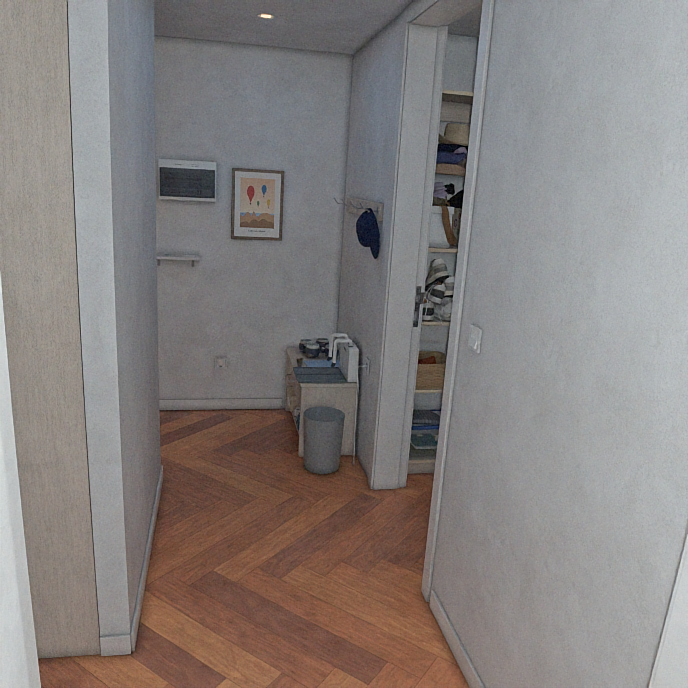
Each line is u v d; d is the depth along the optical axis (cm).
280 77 391.2
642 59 124.8
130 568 213.1
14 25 156.7
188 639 220.9
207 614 234.5
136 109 222.6
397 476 340.6
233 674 206.4
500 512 188.2
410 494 337.1
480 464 202.8
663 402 119.3
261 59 386.1
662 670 88.1
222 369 434.7
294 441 396.2
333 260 429.9
